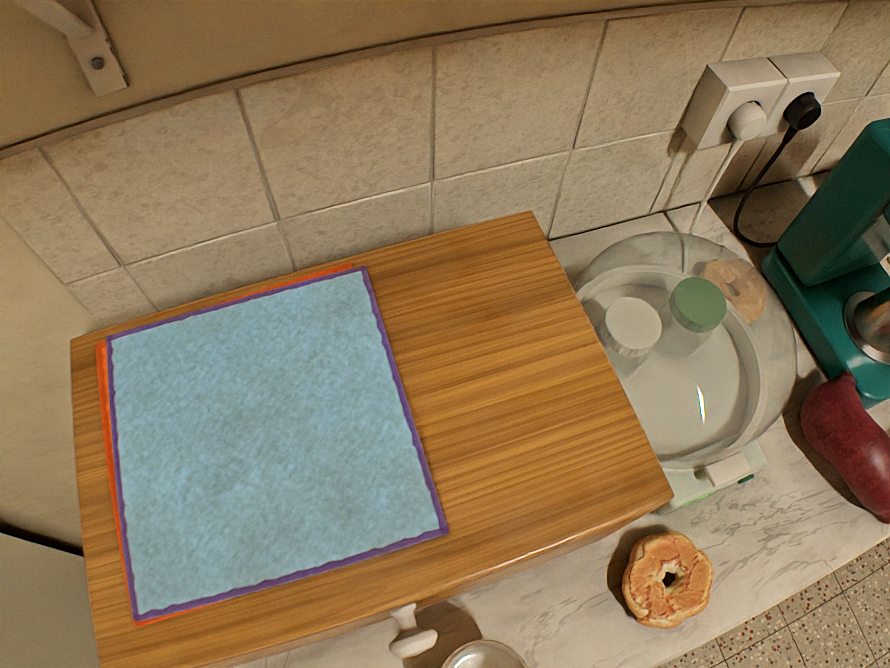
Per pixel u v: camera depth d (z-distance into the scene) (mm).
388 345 417
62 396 625
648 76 512
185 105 377
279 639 324
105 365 400
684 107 568
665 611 486
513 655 427
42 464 747
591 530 364
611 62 482
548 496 373
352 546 350
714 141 569
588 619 508
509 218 479
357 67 404
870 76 620
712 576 506
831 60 571
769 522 554
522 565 407
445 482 375
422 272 451
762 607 514
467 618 505
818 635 1278
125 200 426
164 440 375
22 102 325
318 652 485
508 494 373
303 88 403
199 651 317
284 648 403
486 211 613
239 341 413
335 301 432
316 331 419
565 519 366
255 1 336
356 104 434
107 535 345
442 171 535
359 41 390
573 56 463
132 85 351
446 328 428
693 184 707
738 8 467
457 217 604
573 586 522
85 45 309
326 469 372
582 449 389
